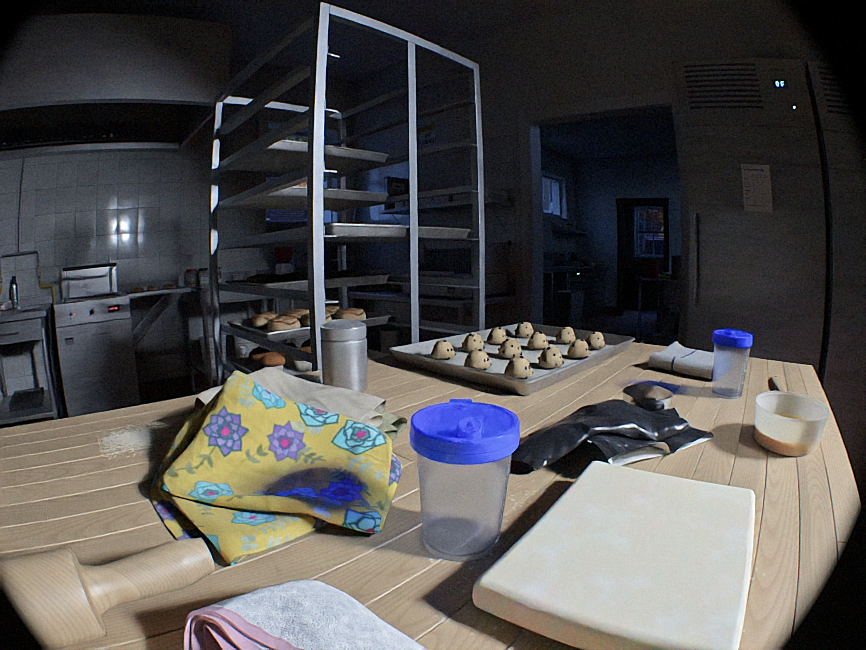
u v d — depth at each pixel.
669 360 0.706
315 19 0.789
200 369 3.305
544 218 7.629
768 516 0.247
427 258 3.465
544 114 2.972
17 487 0.275
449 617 0.223
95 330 2.367
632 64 2.405
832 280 1.155
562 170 8.066
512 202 3.282
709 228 1.601
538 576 0.221
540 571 0.225
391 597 0.240
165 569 0.194
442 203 3.434
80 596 0.141
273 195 1.135
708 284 1.636
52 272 2.604
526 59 3.013
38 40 1.370
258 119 3.807
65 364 2.207
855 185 0.986
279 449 0.389
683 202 2.322
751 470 0.327
